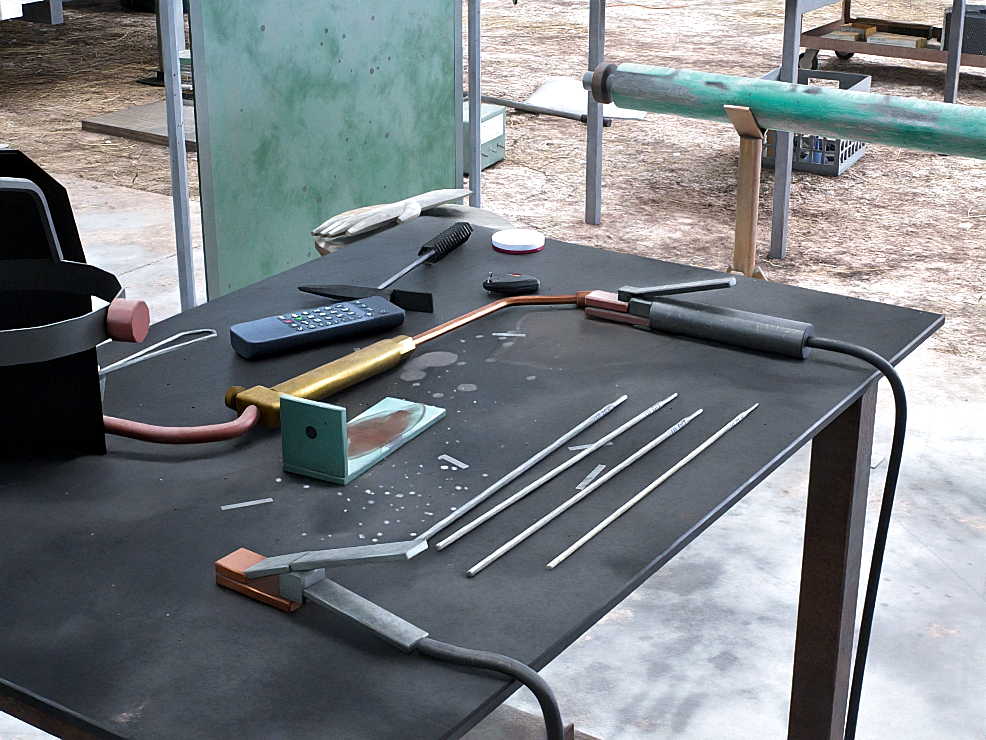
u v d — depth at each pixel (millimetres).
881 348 1559
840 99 2880
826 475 1667
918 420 3451
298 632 1068
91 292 1243
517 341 1576
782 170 4412
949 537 2950
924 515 3033
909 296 4214
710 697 2463
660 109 3083
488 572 1145
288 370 1505
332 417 1258
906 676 2515
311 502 1248
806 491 3130
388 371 1503
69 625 1075
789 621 2673
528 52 7394
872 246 4622
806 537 1703
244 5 2858
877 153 5642
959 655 2571
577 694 2471
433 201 2710
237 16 2848
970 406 3523
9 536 1194
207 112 2834
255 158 2968
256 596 1106
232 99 2883
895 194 5143
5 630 1069
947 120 2773
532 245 1835
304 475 1293
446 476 1292
